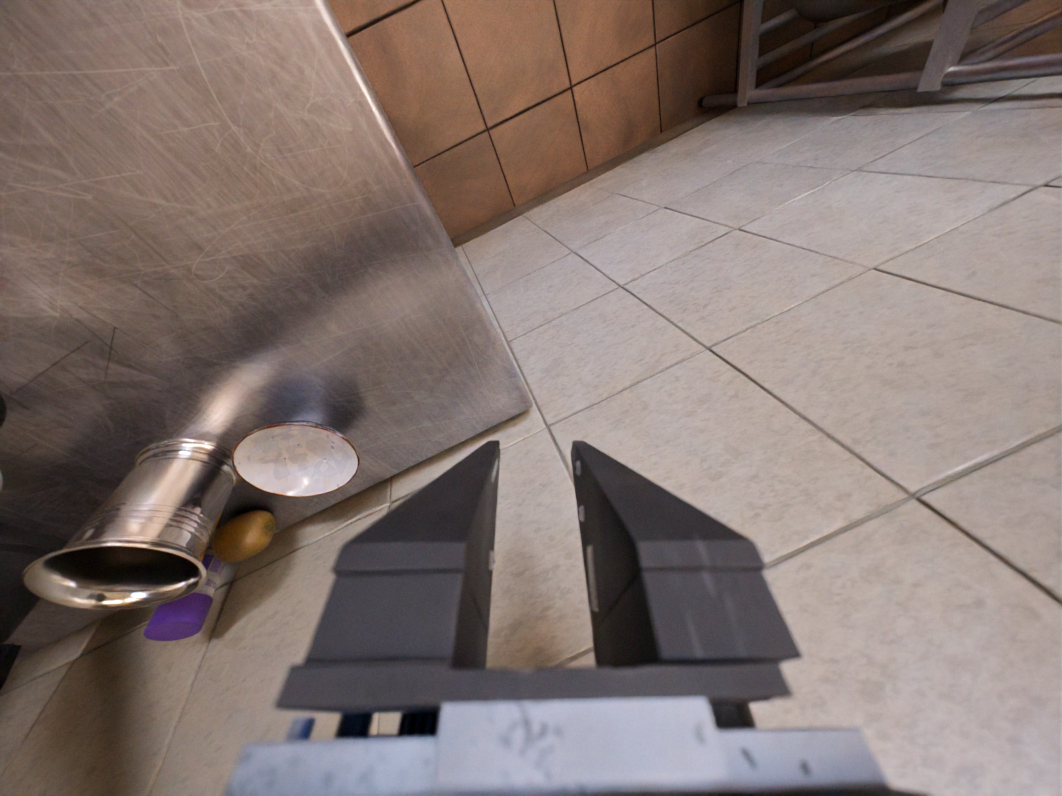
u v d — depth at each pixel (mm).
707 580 65
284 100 181
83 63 157
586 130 969
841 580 206
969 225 363
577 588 253
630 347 418
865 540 215
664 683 51
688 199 655
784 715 178
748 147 730
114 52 157
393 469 370
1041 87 495
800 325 350
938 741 157
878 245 390
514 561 284
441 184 947
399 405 321
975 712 159
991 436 229
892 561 204
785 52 823
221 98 175
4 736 344
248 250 216
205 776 255
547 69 864
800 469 256
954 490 217
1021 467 213
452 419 351
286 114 184
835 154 573
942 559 197
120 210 189
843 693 176
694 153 824
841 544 217
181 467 264
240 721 273
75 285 203
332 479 313
